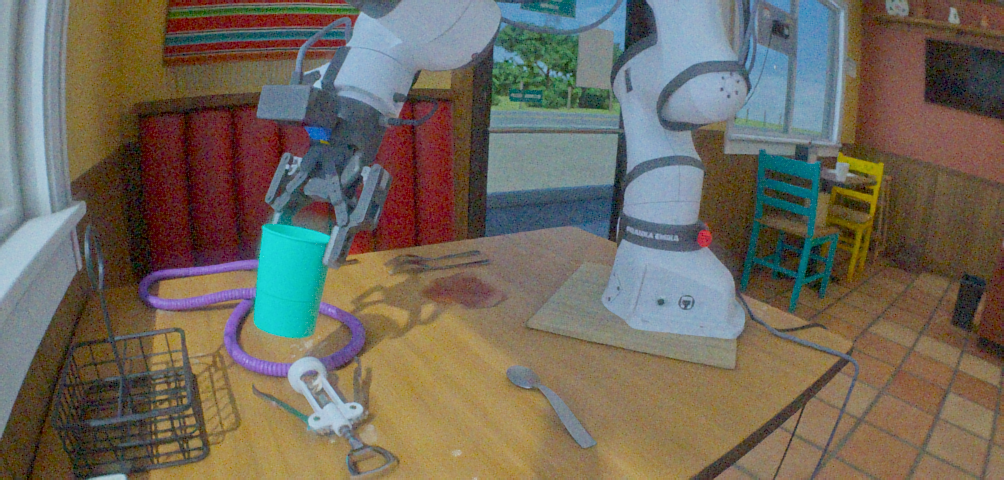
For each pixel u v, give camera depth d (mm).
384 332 654
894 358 1992
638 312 699
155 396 407
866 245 3211
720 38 568
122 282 984
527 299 785
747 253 2814
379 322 680
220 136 1218
